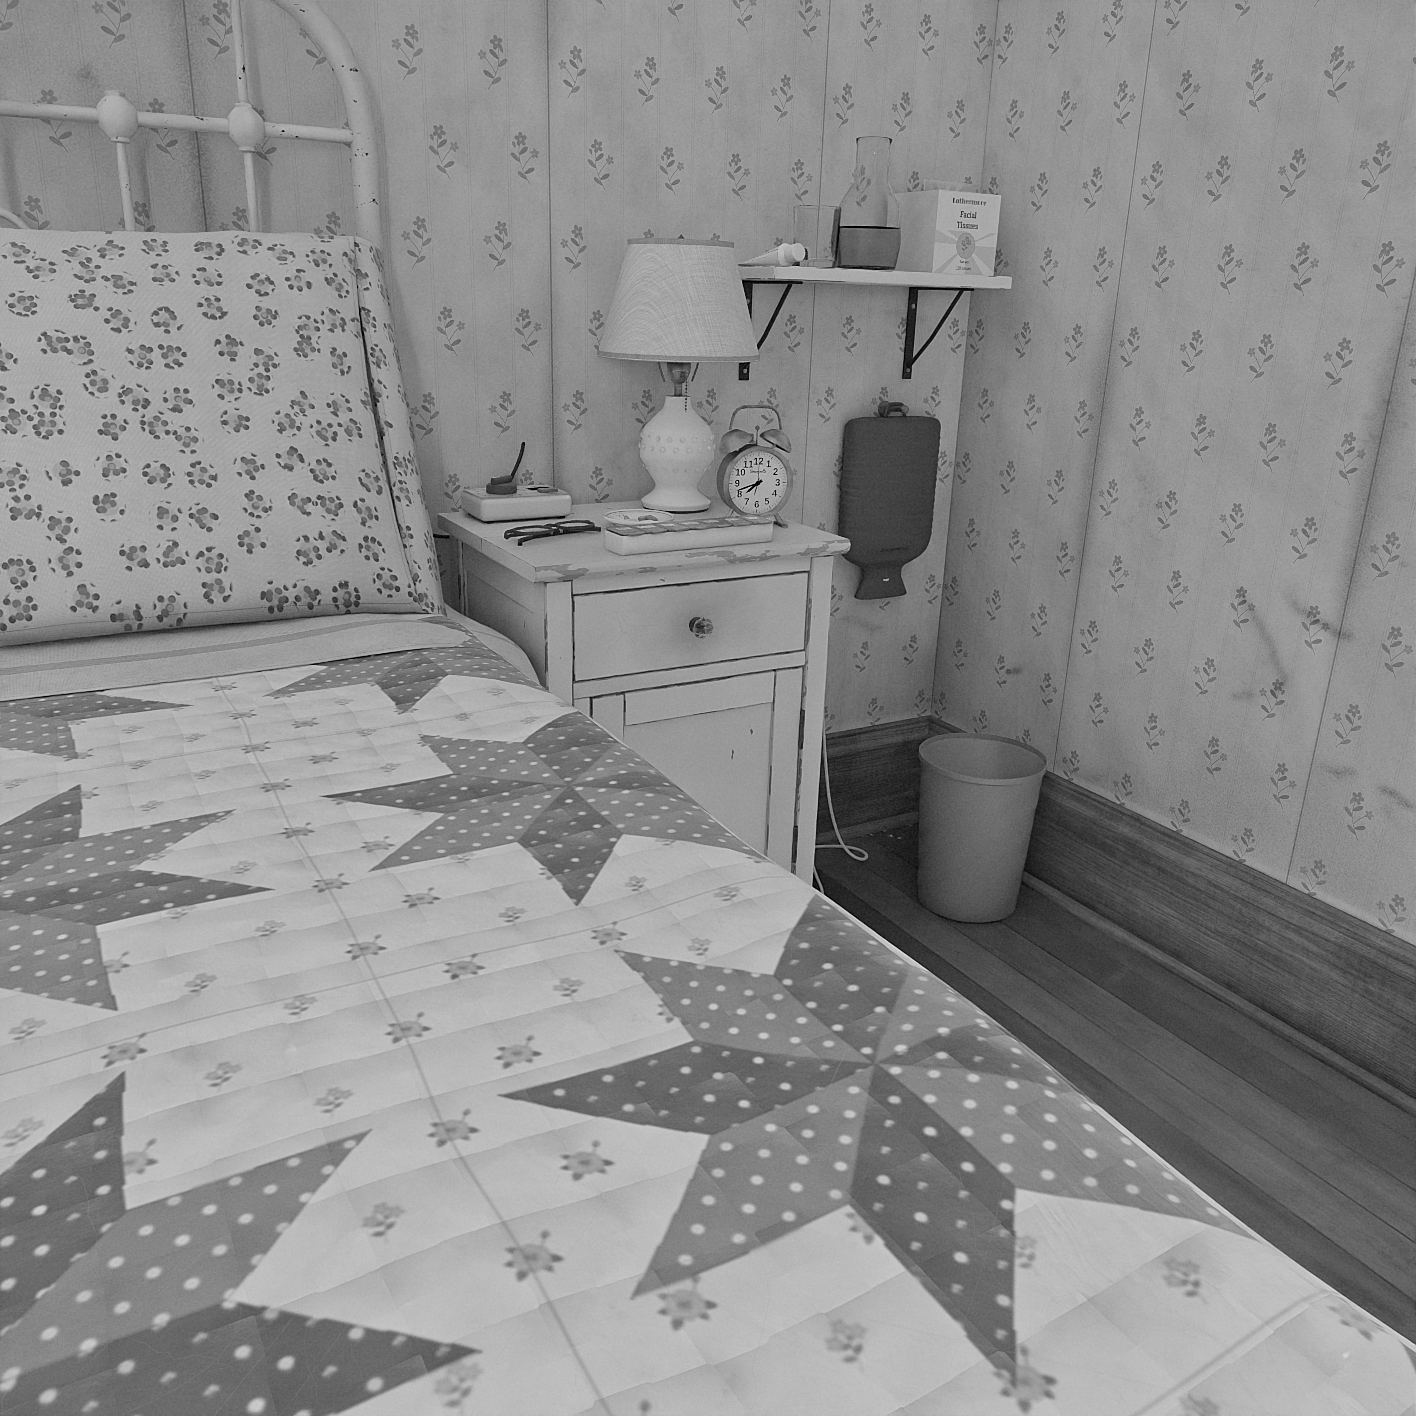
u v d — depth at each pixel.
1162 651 1.806
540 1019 0.624
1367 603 1.511
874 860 2.174
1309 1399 0.414
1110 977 1.817
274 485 1.266
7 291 1.178
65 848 0.793
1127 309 1.771
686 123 1.709
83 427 1.184
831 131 1.827
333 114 1.480
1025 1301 0.454
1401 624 1.476
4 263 1.195
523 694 1.116
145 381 1.219
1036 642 2.037
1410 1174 1.415
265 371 1.282
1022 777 1.863
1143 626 1.831
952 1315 0.448
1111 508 1.852
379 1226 0.483
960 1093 0.566
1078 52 1.781
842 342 1.954
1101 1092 1.550
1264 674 1.657
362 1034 0.606
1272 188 1.542
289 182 1.479
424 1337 0.432
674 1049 0.602
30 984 0.639
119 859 0.780
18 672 1.135
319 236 1.384
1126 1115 1.507
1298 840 1.647
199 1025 0.609
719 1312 0.447
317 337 1.328
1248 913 1.713
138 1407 0.401
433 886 0.758
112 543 1.189
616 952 0.689
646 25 1.638
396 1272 0.460
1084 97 1.783
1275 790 1.667
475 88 1.553
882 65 1.836
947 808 1.906
